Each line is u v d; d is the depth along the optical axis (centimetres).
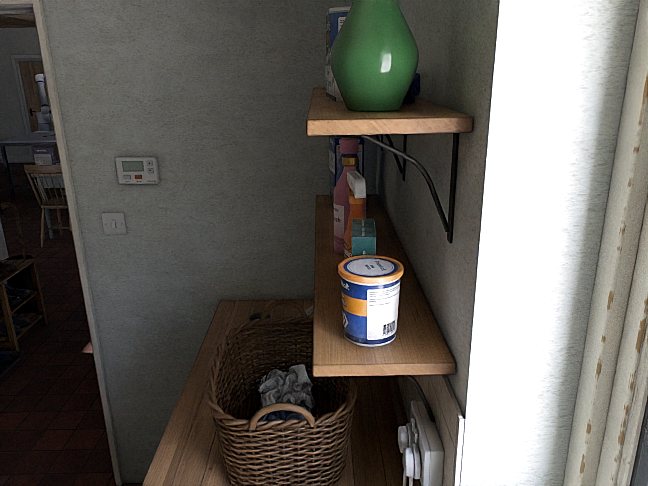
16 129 1076.2
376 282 83.9
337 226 130.0
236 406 143.3
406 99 95.3
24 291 370.0
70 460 258.7
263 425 106.3
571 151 67.0
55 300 438.2
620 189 65.8
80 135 194.1
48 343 369.5
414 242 120.4
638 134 62.1
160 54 185.4
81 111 191.4
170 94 189.7
